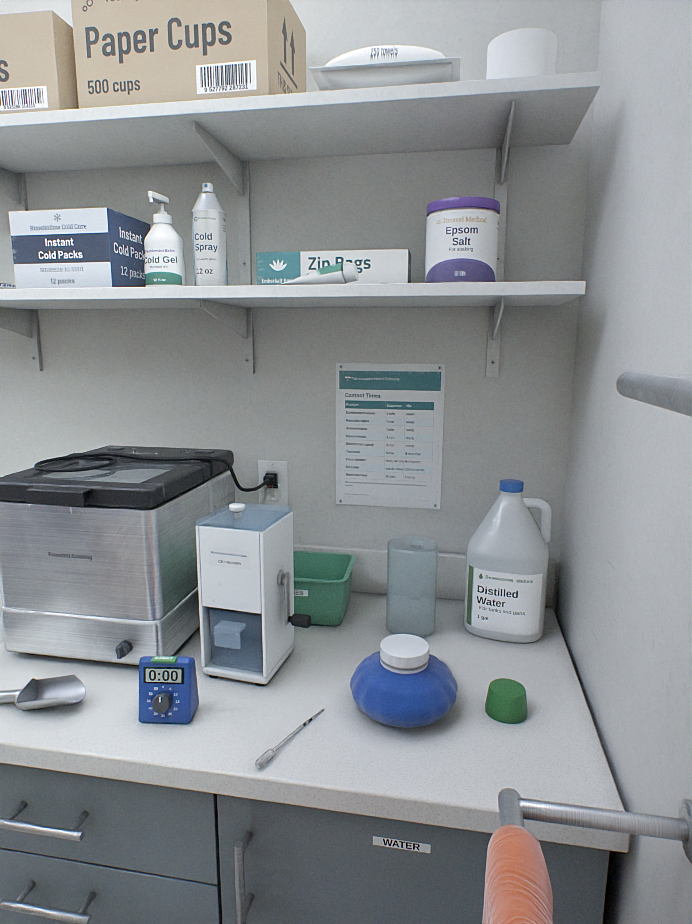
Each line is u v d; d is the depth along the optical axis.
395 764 0.787
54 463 1.130
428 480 1.287
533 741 0.834
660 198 0.703
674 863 0.582
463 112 0.961
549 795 0.733
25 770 0.867
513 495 1.117
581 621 1.037
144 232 1.184
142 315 1.336
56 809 0.870
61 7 1.243
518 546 1.084
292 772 0.771
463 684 0.974
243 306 1.234
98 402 1.395
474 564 1.115
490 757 0.801
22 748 0.822
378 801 0.737
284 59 1.024
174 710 0.865
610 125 0.967
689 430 0.587
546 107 0.939
